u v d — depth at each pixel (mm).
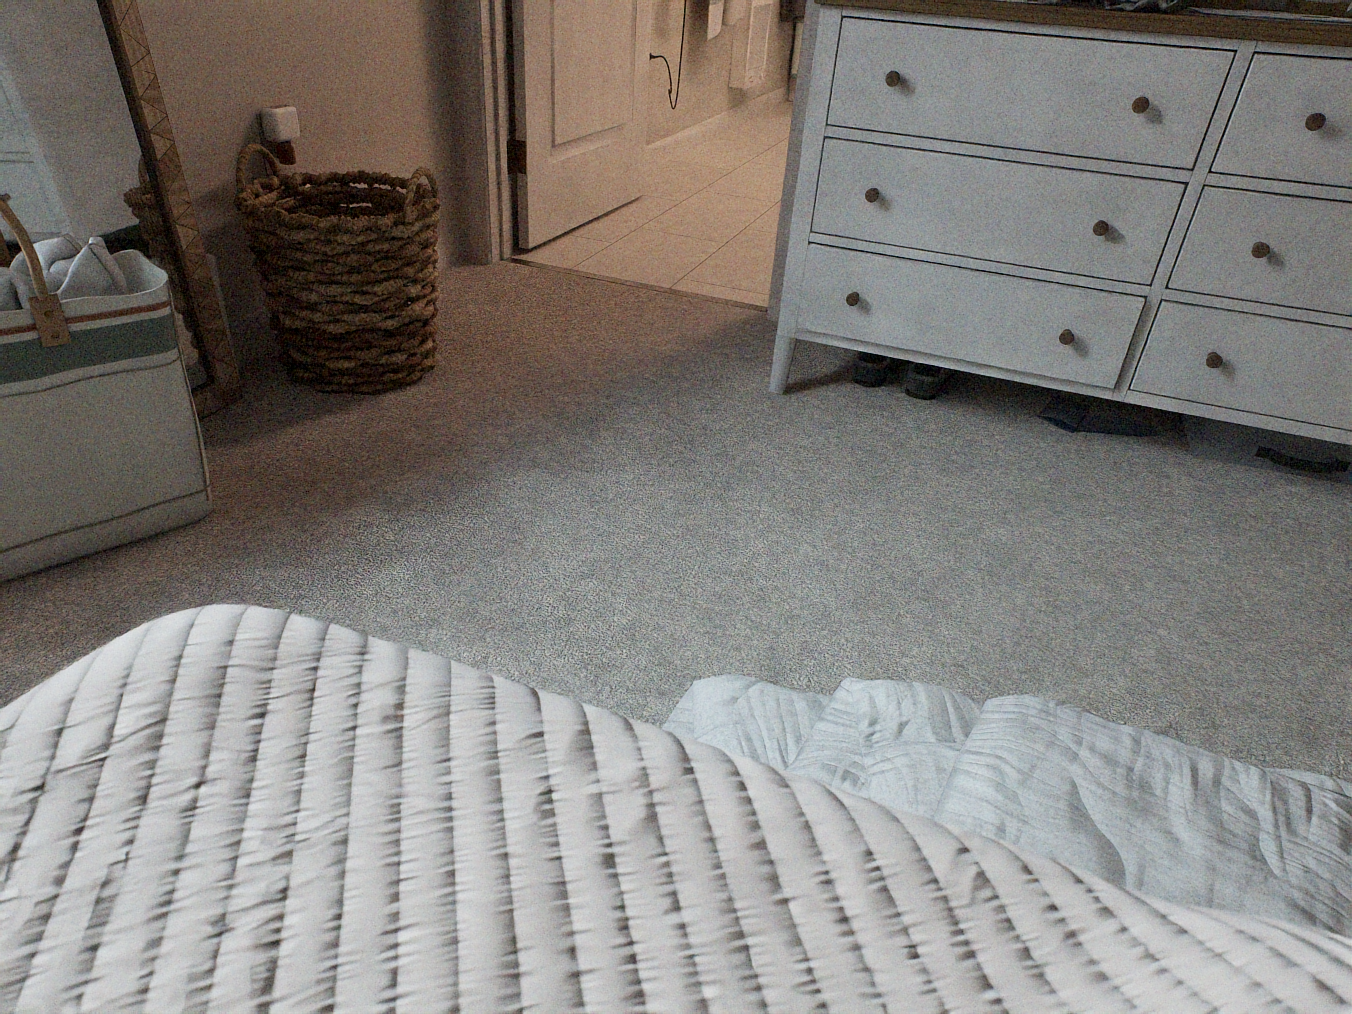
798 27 5260
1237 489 1799
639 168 3291
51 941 384
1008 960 401
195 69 1717
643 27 3047
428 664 535
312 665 519
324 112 2039
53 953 380
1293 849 862
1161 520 1681
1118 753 955
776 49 5103
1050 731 986
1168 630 1407
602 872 425
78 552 1359
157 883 408
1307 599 1501
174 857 419
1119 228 1640
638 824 446
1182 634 1401
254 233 1758
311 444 1707
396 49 2209
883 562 1507
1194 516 1701
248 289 1955
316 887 410
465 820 445
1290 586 1529
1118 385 1769
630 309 2417
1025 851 459
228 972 377
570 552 1472
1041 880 436
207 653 512
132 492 1369
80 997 366
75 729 468
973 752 955
